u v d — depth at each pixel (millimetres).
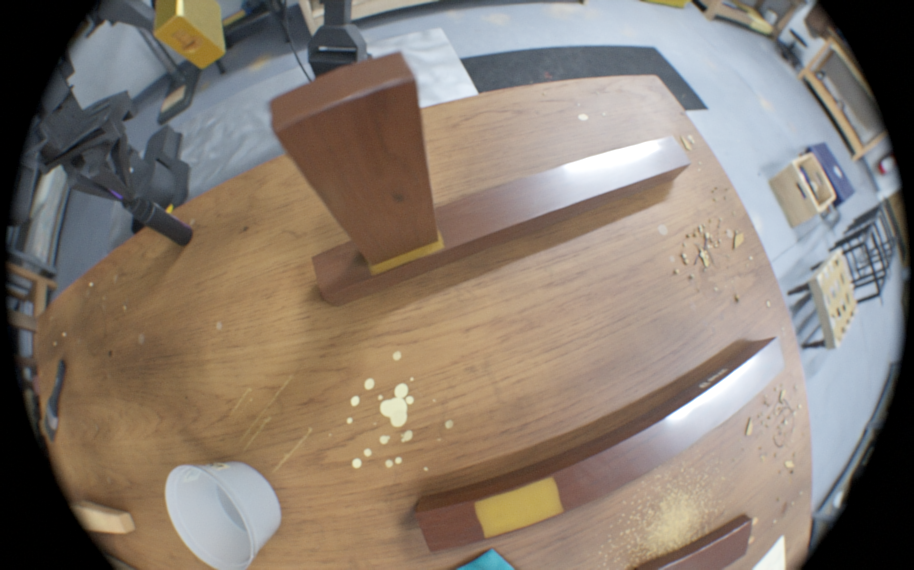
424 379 276
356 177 150
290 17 1616
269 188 334
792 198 1108
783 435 238
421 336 287
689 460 244
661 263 306
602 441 241
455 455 256
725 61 1601
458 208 278
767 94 1534
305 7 1215
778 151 1339
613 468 214
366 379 275
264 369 276
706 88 1452
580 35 1525
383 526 234
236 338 284
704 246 311
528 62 1411
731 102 1435
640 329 287
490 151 344
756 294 295
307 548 222
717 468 238
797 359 267
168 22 78
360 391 272
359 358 281
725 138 1324
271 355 280
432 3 1619
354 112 112
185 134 561
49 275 1097
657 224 319
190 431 251
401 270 271
